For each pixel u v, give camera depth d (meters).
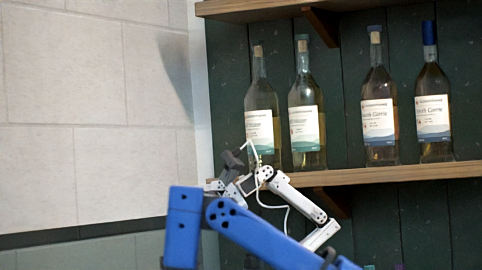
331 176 2.752
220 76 3.087
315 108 2.837
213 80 3.094
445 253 2.873
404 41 2.907
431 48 2.883
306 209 2.515
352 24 2.955
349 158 2.960
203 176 3.126
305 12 2.834
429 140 2.736
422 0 2.853
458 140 2.860
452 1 2.863
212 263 3.118
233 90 3.074
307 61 2.999
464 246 2.856
